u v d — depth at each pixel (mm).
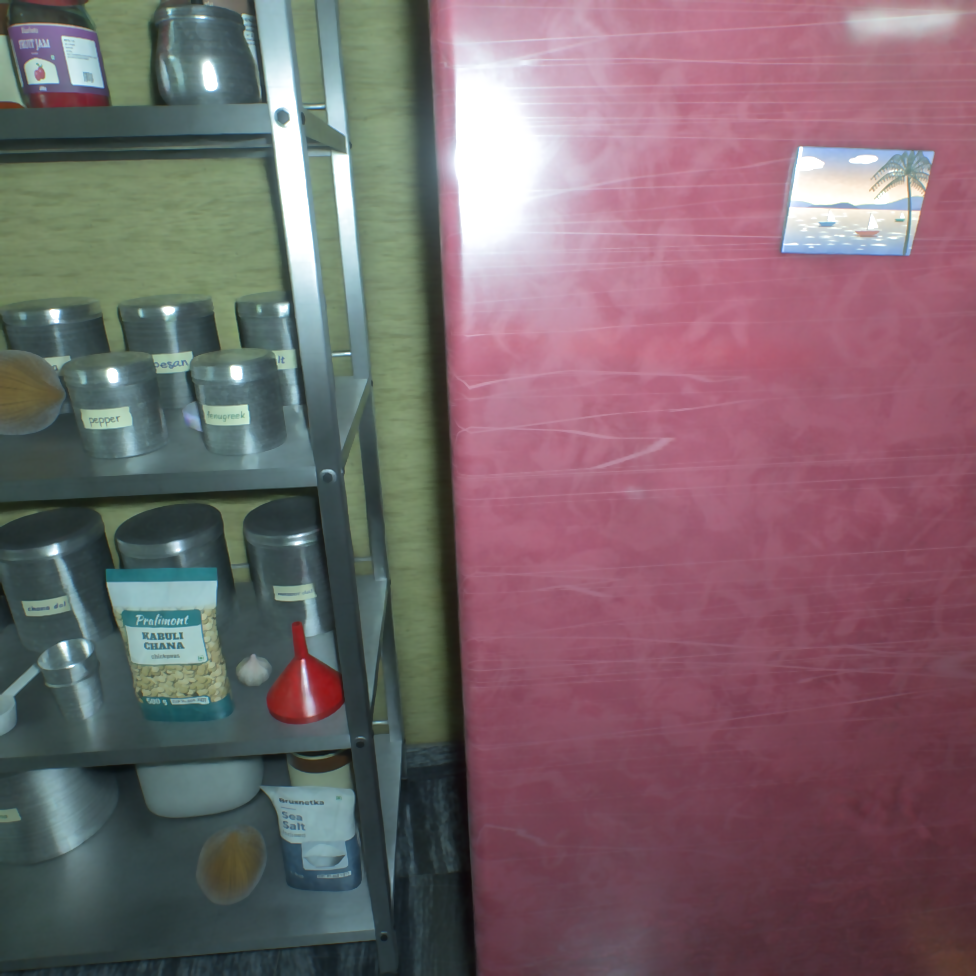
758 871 548
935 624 468
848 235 363
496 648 451
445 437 1109
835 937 585
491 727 476
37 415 798
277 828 1125
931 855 555
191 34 607
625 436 402
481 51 324
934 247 373
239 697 901
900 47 336
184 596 814
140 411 731
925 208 365
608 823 517
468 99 331
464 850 1218
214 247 979
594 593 441
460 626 453
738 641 462
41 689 927
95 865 1071
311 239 621
